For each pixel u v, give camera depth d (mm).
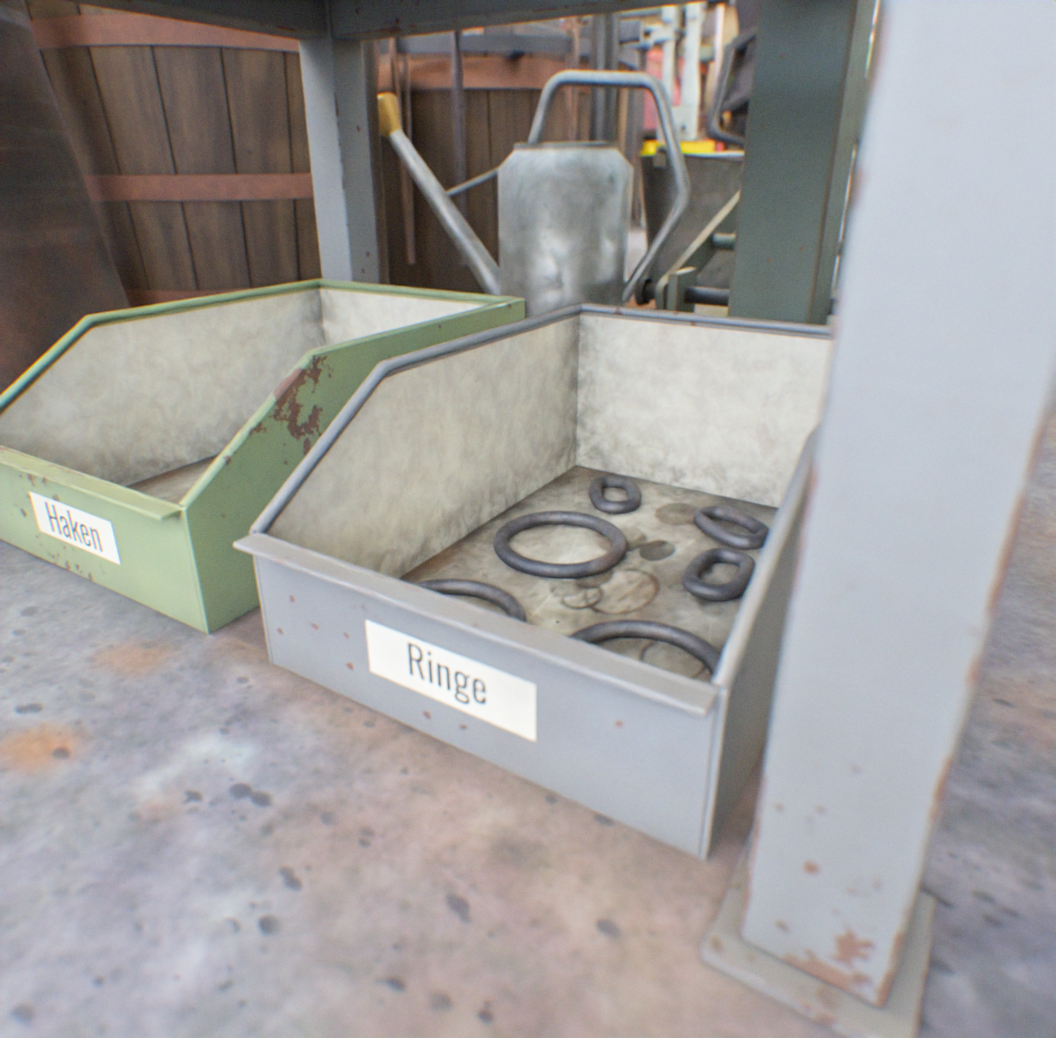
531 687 306
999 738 351
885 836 210
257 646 421
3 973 250
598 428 640
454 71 1336
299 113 1104
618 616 439
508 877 283
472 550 516
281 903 274
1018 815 309
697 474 606
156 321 617
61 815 311
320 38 738
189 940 261
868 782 207
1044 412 158
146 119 1037
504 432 553
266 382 724
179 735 355
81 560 486
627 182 1013
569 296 1026
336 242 814
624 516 565
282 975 249
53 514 484
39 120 663
